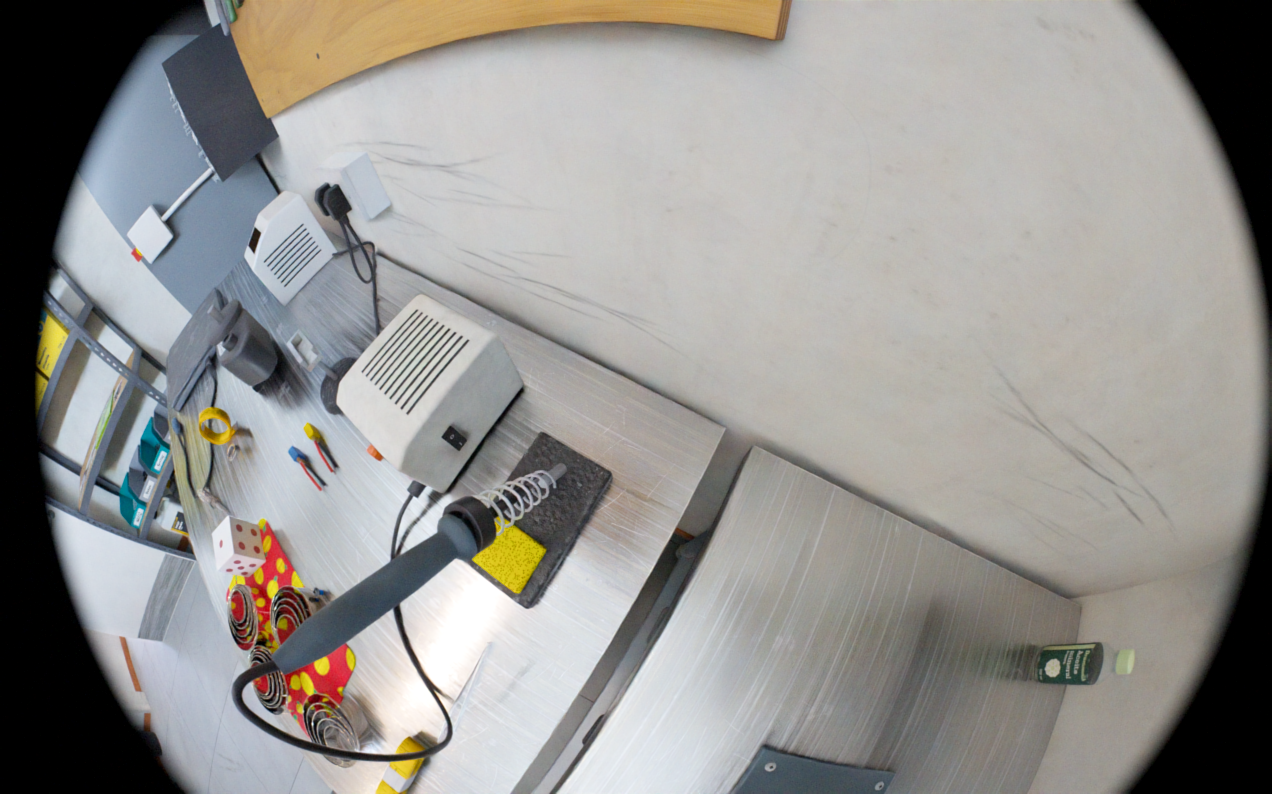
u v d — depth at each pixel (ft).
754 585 0.878
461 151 0.724
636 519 0.964
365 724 0.544
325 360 1.186
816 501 0.996
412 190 0.971
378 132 0.767
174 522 1.959
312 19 0.322
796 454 1.132
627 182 0.622
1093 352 0.307
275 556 0.756
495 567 0.805
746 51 0.331
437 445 0.844
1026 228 0.289
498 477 1.002
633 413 1.123
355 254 1.549
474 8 0.326
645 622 2.632
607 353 1.236
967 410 0.593
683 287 0.793
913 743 0.576
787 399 0.926
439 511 0.935
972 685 0.641
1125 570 0.451
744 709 0.701
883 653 0.753
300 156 1.146
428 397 0.789
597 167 0.620
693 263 0.719
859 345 0.653
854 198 0.435
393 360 0.840
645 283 0.846
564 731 2.558
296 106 0.765
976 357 0.496
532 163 0.677
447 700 0.659
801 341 0.736
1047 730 0.419
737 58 0.345
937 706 0.630
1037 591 0.766
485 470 1.010
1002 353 0.451
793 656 0.773
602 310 1.035
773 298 0.684
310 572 0.768
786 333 0.742
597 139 0.563
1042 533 0.675
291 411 1.054
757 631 0.814
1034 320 0.368
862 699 0.687
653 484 1.015
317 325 1.286
